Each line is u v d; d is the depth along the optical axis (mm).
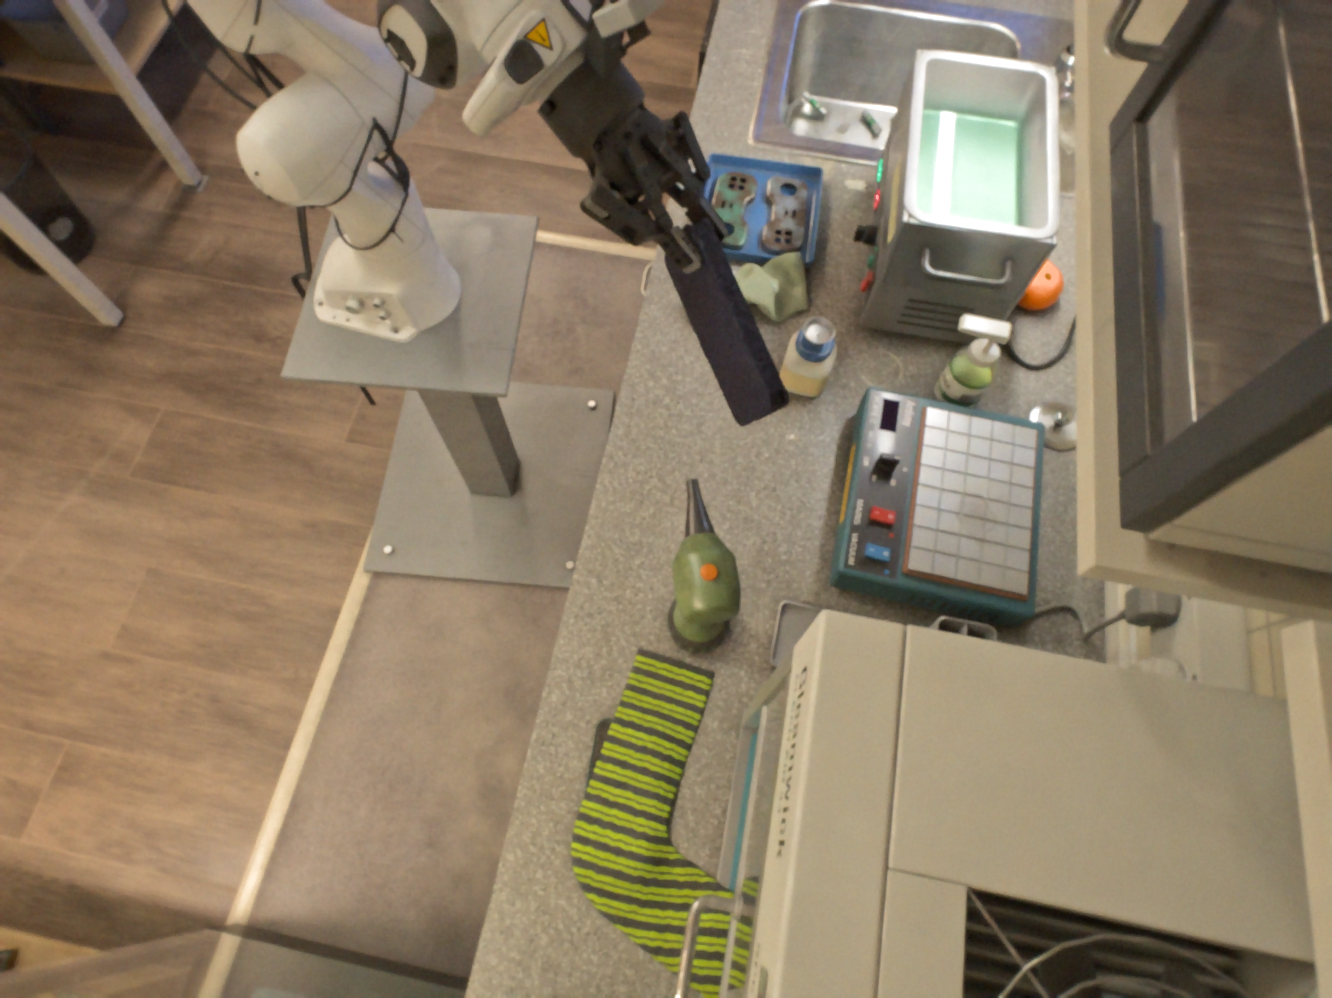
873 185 1154
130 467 1914
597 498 957
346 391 2001
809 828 418
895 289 963
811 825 418
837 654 454
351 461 1924
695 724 851
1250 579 431
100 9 2118
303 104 887
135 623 1764
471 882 1564
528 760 838
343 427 1960
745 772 829
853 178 1159
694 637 852
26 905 1544
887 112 1445
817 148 1179
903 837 416
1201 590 435
